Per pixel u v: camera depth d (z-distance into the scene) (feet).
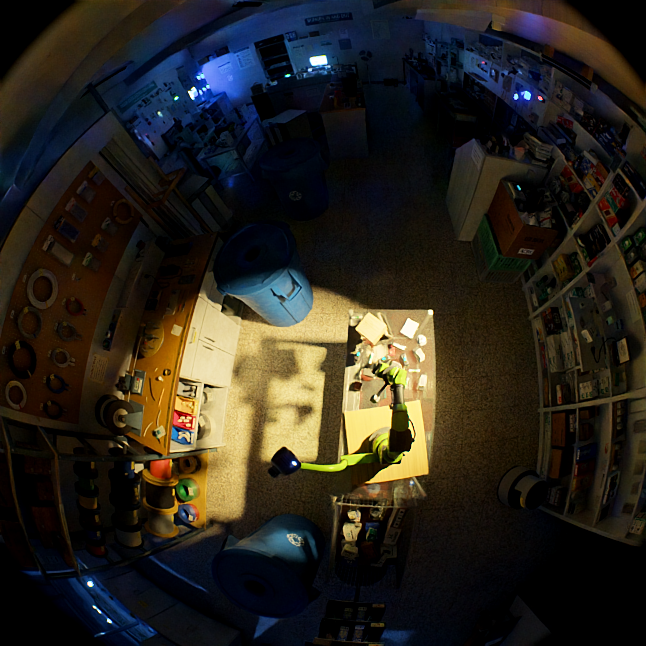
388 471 3.136
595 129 1.625
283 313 6.877
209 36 10.273
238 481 6.249
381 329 3.520
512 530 3.741
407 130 11.280
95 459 2.689
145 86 9.284
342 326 7.566
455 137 8.476
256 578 2.776
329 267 8.489
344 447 3.496
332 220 9.330
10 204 3.486
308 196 8.387
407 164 9.959
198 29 5.669
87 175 3.373
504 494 4.121
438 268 7.625
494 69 4.188
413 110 12.377
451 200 7.895
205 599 4.090
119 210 4.673
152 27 1.576
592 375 3.427
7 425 1.264
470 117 7.164
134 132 9.933
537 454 4.576
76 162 2.950
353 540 3.515
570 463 3.305
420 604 3.271
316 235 9.183
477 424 5.557
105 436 4.033
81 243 3.685
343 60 13.826
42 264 2.674
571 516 2.049
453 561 3.877
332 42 12.086
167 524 4.204
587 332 2.852
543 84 2.481
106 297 4.658
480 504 4.538
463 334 6.638
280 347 7.721
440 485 5.137
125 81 7.339
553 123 3.116
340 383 6.909
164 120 12.120
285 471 2.074
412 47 11.301
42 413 2.425
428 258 7.843
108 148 3.682
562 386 4.285
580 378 3.550
